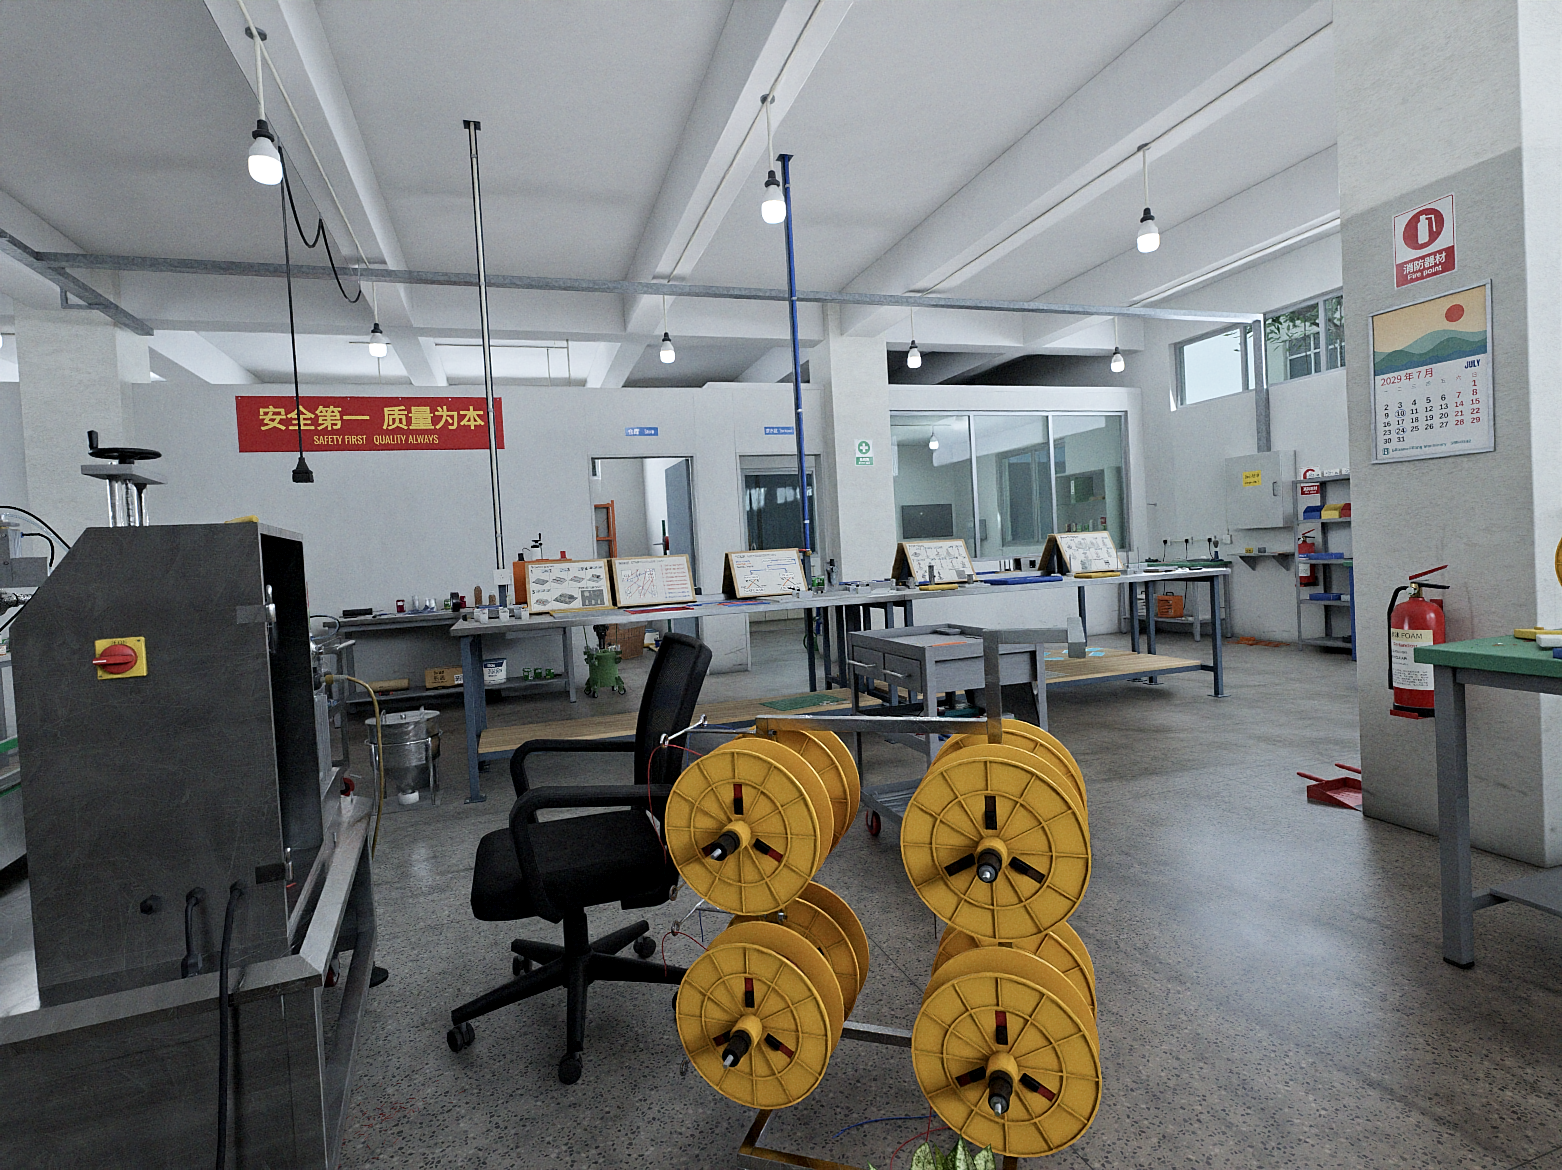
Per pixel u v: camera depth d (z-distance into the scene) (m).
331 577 6.636
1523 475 2.530
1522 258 2.498
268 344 8.492
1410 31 2.759
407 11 3.567
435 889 2.874
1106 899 2.501
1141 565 6.025
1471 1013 1.830
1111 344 8.967
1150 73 4.002
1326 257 7.060
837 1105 1.644
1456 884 2.008
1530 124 2.491
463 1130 1.632
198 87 4.029
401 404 6.787
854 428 7.862
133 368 6.247
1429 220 2.738
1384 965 2.045
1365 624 3.030
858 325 7.458
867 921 2.444
